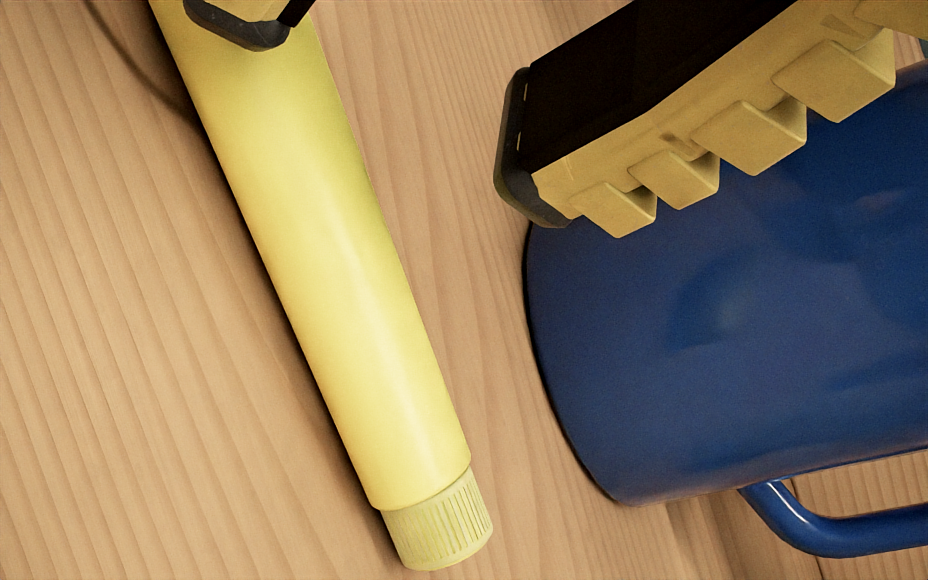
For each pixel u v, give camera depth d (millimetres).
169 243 190
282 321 210
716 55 165
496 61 326
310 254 198
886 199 262
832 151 272
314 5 250
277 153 195
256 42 170
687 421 284
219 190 205
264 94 194
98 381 169
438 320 258
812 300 267
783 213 272
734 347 275
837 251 265
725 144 174
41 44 177
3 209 162
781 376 273
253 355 200
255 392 198
